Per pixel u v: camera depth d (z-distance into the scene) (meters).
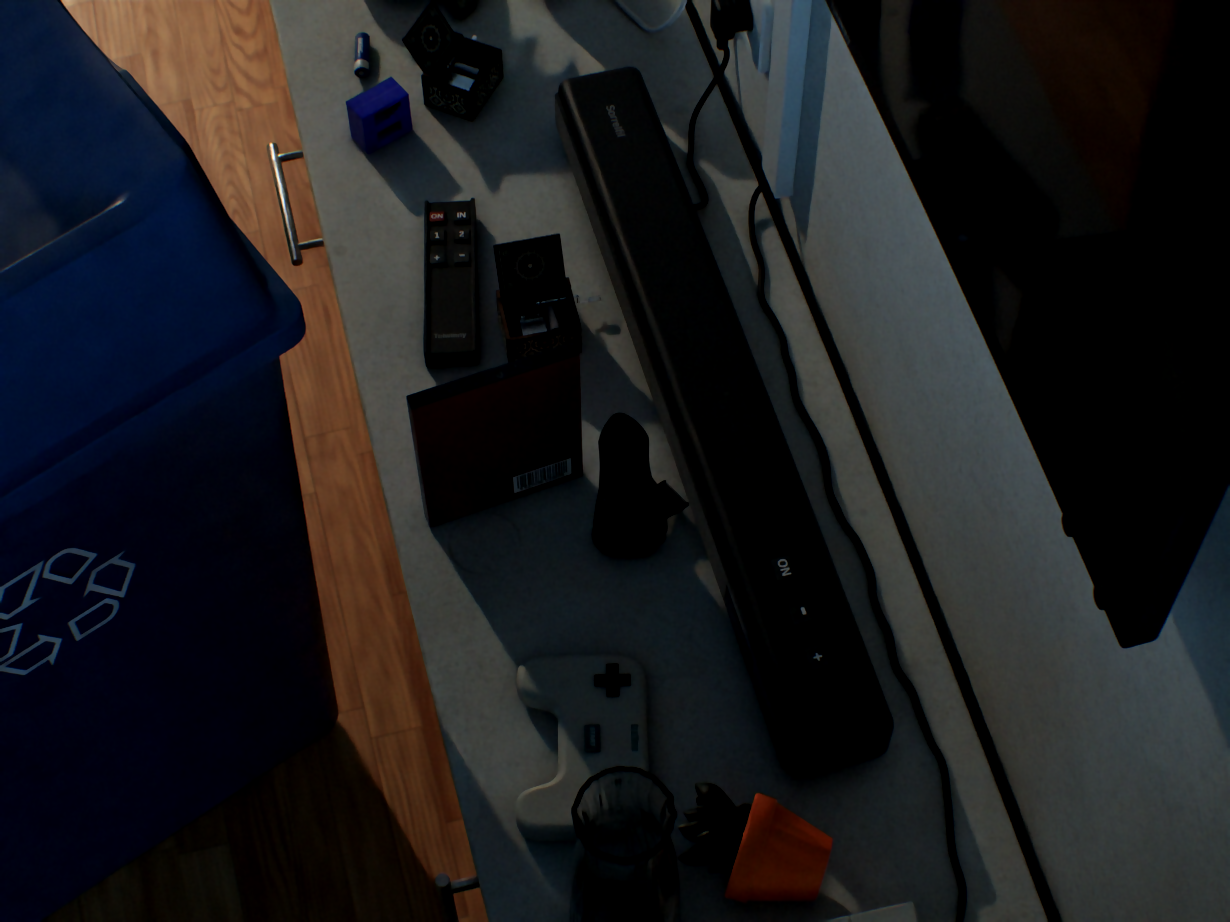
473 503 1.620
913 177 1.236
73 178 1.345
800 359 1.714
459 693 1.545
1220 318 0.855
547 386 1.526
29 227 1.335
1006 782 1.530
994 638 1.485
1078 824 1.380
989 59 1.057
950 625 1.592
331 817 1.982
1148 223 0.907
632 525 1.559
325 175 1.831
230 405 1.486
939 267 1.420
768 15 1.700
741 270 1.767
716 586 1.595
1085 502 1.068
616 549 1.585
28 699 1.598
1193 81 0.825
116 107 1.352
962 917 1.434
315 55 1.916
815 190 1.699
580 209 1.806
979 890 1.453
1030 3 0.982
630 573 1.602
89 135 1.352
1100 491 1.043
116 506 1.486
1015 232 1.081
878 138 1.491
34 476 1.365
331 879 1.946
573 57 1.910
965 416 1.439
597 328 1.733
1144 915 1.282
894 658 1.552
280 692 1.882
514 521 1.628
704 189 1.808
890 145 1.466
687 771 1.508
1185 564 0.994
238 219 2.400
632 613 1.582
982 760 1.510
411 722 2.038
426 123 1.865
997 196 1.096
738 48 1.846
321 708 1.964
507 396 1.516
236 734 1.886
